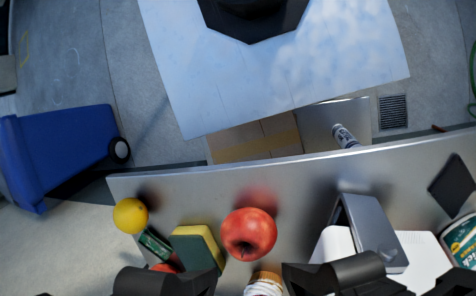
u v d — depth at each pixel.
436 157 0.188
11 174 0.633
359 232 0.157
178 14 0.351
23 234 0.662
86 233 0.677
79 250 0.565
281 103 0.357
